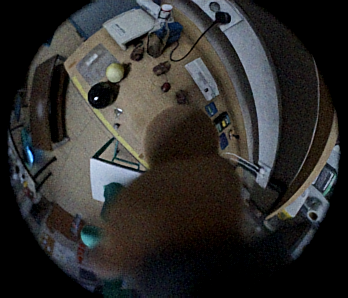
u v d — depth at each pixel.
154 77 0.337
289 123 0.188
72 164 1.053
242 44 0.112
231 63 0.271
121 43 0.180
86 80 0.245
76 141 0.976
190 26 0.200
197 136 0.076
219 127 0.477
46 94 0.292
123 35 0.166
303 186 0.061
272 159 0.278
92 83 0.263
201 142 0.075
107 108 0.332
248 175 0.776
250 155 0.593
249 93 0.311
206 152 0.074
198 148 0.073
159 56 0.300
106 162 0.448
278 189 0.332
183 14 0.145
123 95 0.333
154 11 0.106
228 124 0.498
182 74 0.359
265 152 0.307
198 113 0.093
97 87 0.220
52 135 0.655
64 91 0.631
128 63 0.280
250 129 0.455
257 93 0.199
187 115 0.088
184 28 0.227
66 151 0.948
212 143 0.085
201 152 0.071
